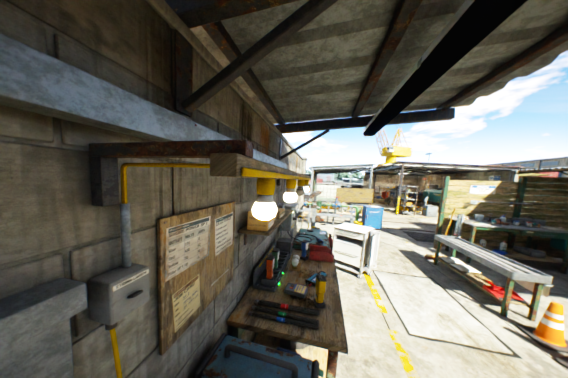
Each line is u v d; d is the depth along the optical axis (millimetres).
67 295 269
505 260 2147
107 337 384
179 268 549
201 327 710
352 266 2723
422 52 827
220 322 857
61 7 282
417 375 1288
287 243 1669
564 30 676
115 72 360
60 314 263
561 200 3308
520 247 3313
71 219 313
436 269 2896
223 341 767
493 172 7487
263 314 929
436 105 1434
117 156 321
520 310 1997
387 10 633
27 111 258
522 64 849
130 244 387
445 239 2828
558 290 2408
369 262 2458
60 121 294
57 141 293
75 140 311
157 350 512
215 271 750
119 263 395
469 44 507
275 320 904
